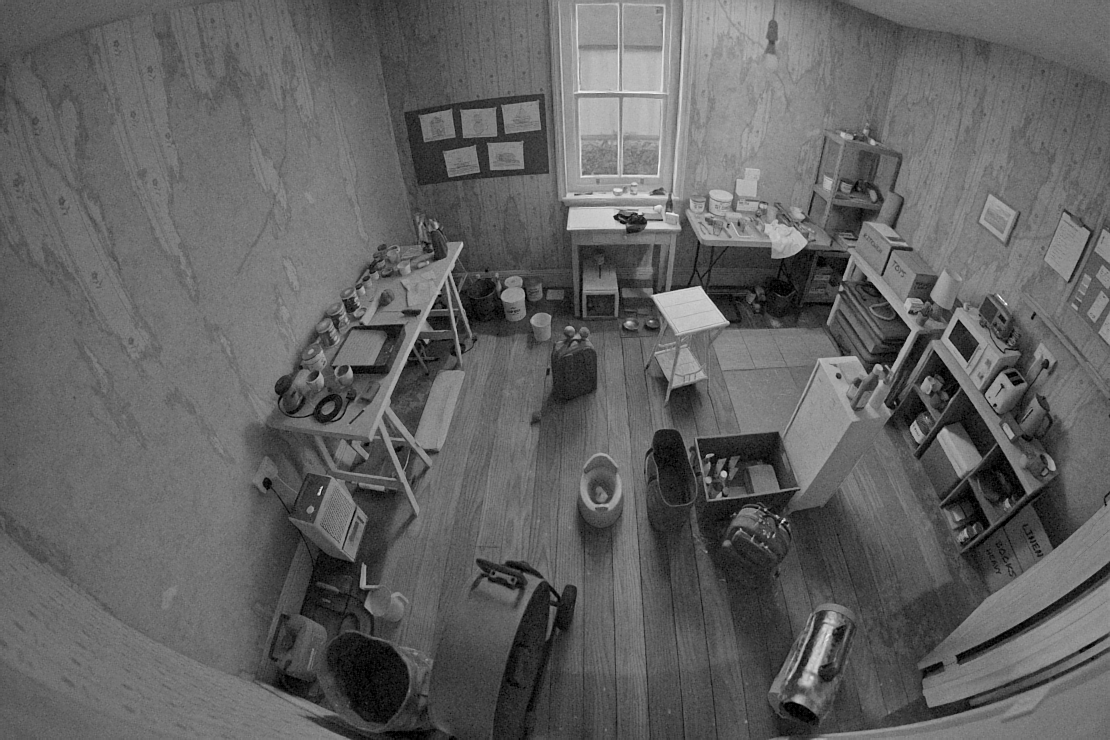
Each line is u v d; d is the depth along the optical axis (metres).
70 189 0.399
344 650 1.090
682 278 3.551
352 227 2.260
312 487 1.532
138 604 0.521
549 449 2.295
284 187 1.559
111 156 0.546
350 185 2.197
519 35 2.348
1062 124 0.838
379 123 2.487
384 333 1.867
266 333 1.477
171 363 0.893
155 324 0.819
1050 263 1.082
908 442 2.069
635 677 1.327
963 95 1.580
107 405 0.579
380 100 2.455
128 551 0.551
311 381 1.575
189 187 0.944
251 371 1.361
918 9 1.382
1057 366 1.047
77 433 0.440
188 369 0.981
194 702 0.350
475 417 2.484
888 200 2.490
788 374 2.675
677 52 2.490
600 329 3.146
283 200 1.562
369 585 1.563
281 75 1.385
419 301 2.115
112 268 0.612
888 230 2.401
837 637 1.082
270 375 1.495
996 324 1.424
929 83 1.886
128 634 0.384
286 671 1.036
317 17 1.552
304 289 1.785
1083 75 0.596
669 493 2.037
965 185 1.738
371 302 2.134
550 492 2.073
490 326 3.212
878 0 1.583
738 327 3.118
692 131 2.764
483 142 2.819
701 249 3.389
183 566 0.786
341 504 1.629
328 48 1.727
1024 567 0.945
